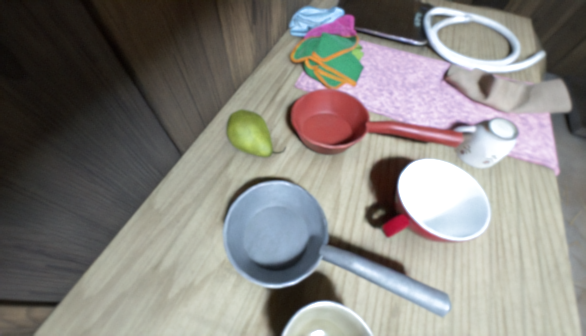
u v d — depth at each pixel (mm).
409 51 551
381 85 483
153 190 365
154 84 294
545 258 312
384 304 284
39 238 238
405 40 548
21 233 222
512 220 339
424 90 476
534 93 427
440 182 335
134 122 290
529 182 372
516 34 591
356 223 336
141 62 267
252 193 318
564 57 1652
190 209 346
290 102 462
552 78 1724
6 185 199
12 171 199
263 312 279
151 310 279
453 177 320
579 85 1566
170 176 374
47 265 256
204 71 369
